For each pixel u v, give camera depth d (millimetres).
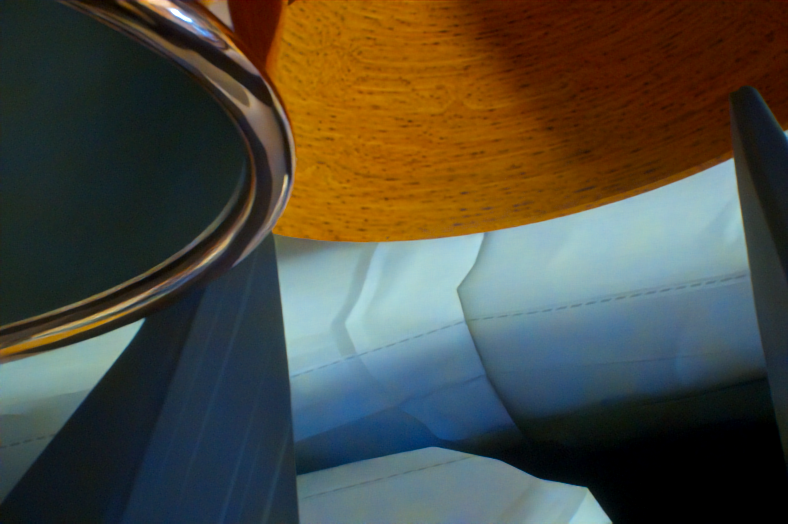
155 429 108
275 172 70
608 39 219
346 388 302
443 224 227
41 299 101
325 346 282
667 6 210
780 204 107
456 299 276
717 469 1014
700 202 255
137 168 103
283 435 139
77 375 277
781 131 115
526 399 386
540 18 219
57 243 104
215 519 119
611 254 267
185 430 114
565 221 259
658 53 216
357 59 214
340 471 291
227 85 57
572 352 310
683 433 581
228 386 125
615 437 564
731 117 124
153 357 115
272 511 134
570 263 269
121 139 106
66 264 102
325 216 214
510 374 332
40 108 113
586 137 227
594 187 227
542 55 223
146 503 105
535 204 229
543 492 250
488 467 265
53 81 114
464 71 224
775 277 107
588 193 228
